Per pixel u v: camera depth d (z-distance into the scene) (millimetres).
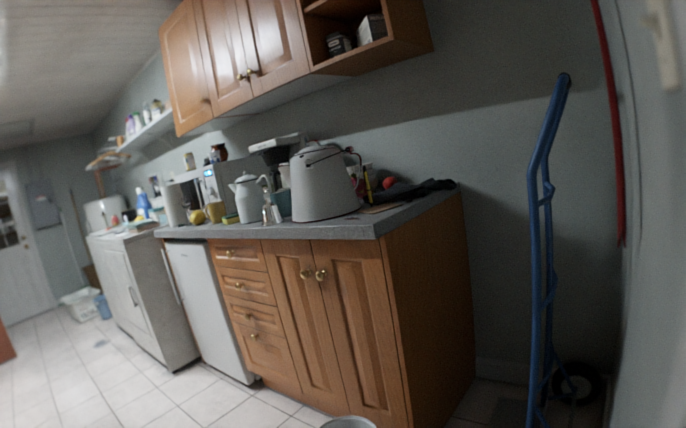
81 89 2764
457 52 1190
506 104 1139
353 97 1541
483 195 1296
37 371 2264
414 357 1058
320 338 1238
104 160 4525
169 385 1924
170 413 1647
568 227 1115
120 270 2054
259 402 1662
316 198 1092
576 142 1022
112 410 1708
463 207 1365
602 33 464
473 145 1265
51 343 2826
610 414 860
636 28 331
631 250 708
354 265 1039
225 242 1470
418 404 1087
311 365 1331
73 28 1709
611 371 1110
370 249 976
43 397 1875
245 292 1482
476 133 1243
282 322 1365
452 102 1266
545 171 996
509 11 1022
